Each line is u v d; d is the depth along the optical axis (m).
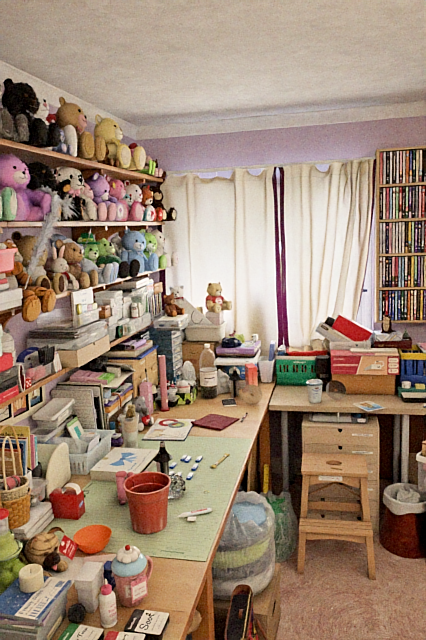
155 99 2.925
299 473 3.865
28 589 1.396
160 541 1.783
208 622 1.752
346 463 2.871
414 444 3.647
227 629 1.907
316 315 3.586
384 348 3.289
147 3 1.685
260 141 3.546
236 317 3.642
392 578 2.700
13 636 1.312
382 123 3.368
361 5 1.776
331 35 2.048
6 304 1.817
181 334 3.521
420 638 2.306
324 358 3.326
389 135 3.371
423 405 3.025
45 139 2.002
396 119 3.347
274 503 3.065
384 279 3.383
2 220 1.806
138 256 3.063
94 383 2.595
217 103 3.086
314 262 3.544
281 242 3.531
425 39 2.143
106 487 2.178
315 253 3.533
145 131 3.685
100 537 1.802
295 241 3.511
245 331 3.636
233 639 1.869
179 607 1.472
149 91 2.751
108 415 2.652
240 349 3.404
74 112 2.454
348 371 3.239
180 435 2.670
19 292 1.886
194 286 3.654
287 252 3.524
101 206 2.472
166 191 3.622
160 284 3.541
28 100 2.002
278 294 3.593
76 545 1.709
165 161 3.705
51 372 2.208
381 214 3.323
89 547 1.704
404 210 3.289
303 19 1.875
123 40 2.001
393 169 3.265
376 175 3.291
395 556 2.875
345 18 1.883
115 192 2.868
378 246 3.357
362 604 2.526
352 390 3.272
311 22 1.907
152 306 3.376
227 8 1.751
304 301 3.516
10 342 2.052
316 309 3.583
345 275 3.421
